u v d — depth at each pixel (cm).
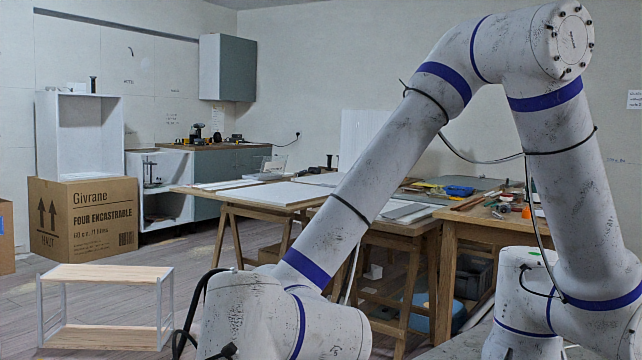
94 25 451.8
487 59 81.0
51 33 420.8
